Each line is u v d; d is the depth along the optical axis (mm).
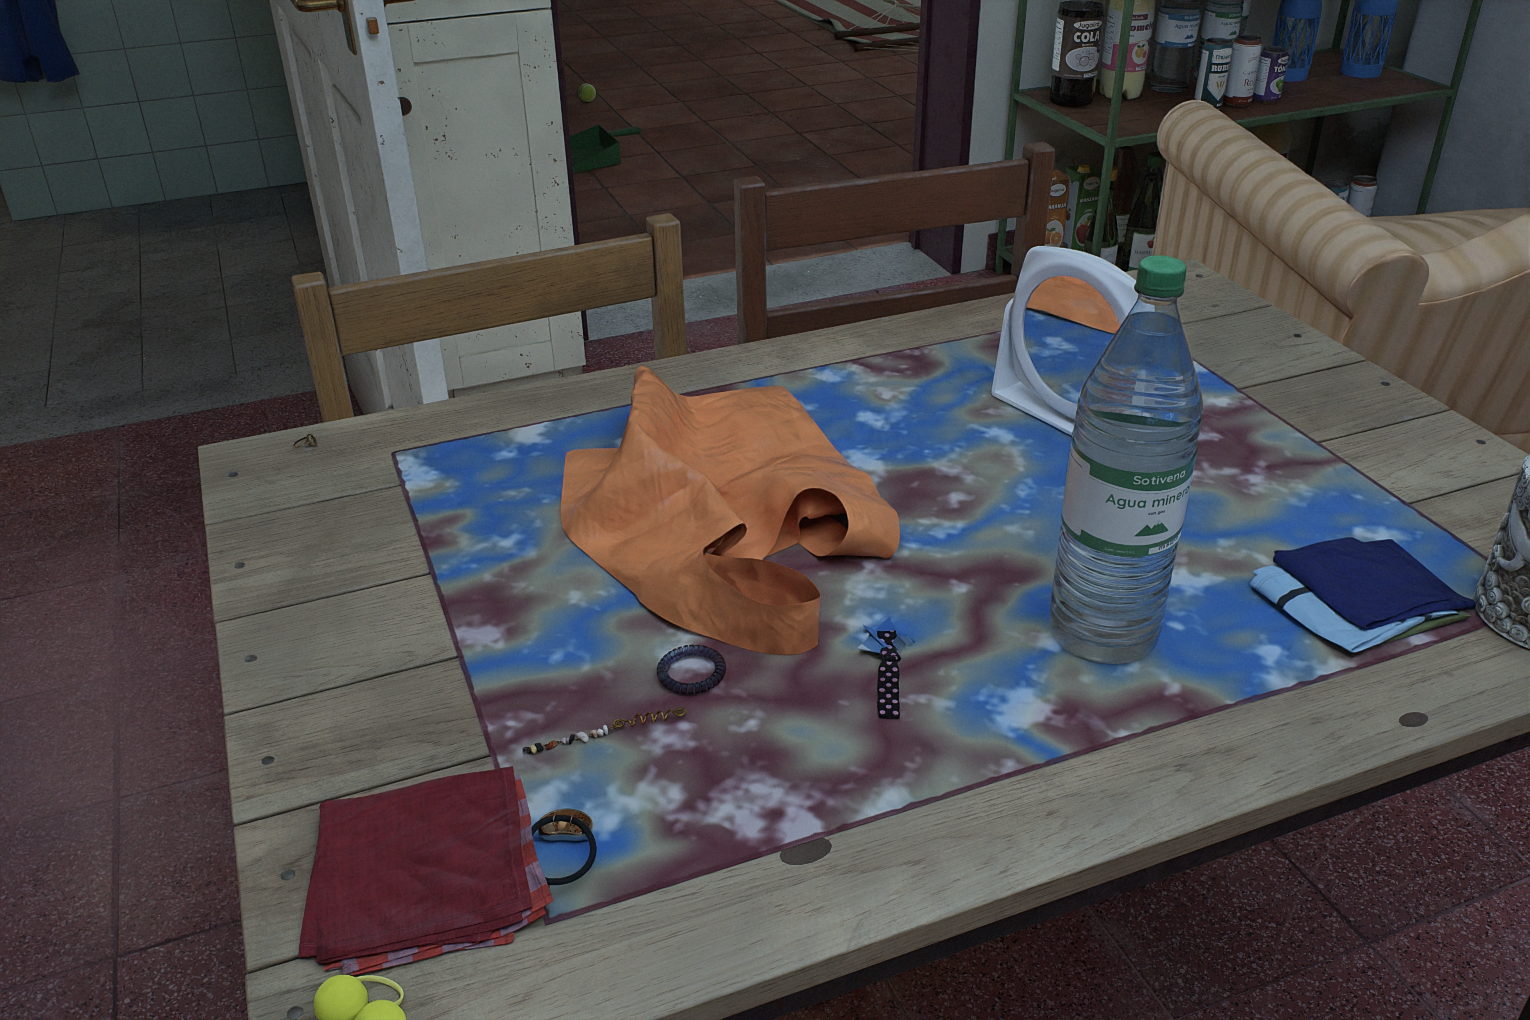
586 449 1303
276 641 1064
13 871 1850
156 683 2179
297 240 3766
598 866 867
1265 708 990
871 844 882
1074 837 885
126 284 3519
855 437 1324
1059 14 3074
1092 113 3121
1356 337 2045
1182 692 1004
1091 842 882
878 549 1136
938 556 1154
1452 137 3387
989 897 844
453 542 1176
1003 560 1148
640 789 924
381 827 886
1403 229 2539
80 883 1831
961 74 3257
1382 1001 1659
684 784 928
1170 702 995
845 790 922
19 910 1793
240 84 3950
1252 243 2308
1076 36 3064
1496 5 3190
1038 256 1290
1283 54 3108
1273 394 1394
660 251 1499
